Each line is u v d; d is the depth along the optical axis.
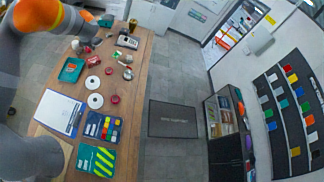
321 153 0.341
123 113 0.681
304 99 0.745
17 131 0.668
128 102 0.729
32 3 0.097
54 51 1.450
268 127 1.166
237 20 8.449
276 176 0.795
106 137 0.553
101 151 0.506
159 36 2.817
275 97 1.140
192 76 2.562
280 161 0.840
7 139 0.088
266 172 0.965
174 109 1.950
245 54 1.820
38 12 0.127
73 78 0.625
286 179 0.649
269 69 1.315
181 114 1.959
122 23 1.091
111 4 1.831
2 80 0.084
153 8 2.173
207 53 3.443
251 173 1.054
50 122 0.446
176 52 2.756
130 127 0.660
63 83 0.582
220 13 2.547
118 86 0.750
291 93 0.940
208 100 2.225
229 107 1.926
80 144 0.472
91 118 0.562
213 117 2.142
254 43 1.525
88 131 0.523
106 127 0.578
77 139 0.492
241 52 1.918
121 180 0.490
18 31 0.112
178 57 2.688
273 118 1.140
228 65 2.220
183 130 1.827
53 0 0.158
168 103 1.961
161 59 2.413
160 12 2.259
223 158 1.442
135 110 0.723
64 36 1.667
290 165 0.667
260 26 1.390
